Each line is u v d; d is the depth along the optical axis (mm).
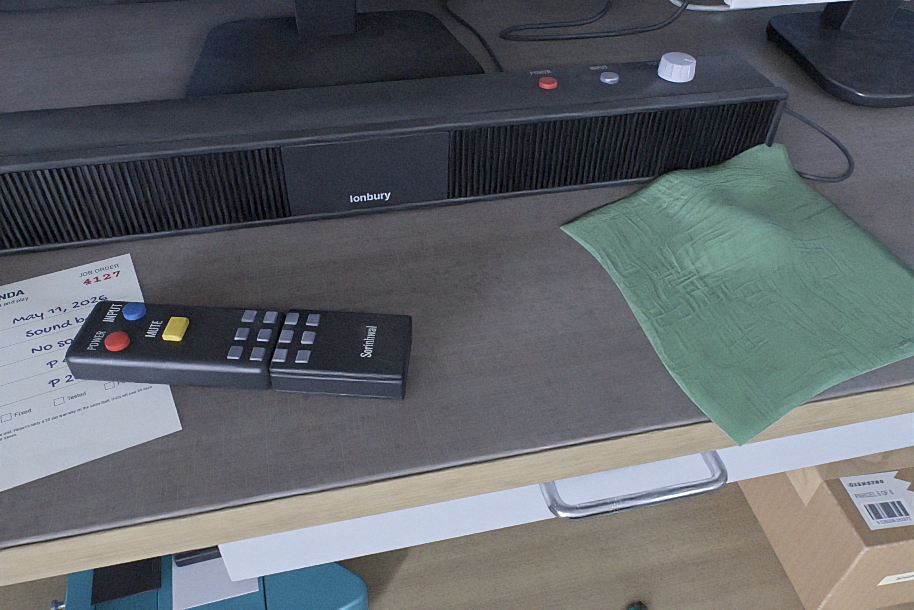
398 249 452
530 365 383
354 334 370
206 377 357
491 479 348
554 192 495
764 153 510
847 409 381
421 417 356
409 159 453
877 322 412
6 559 304
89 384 366
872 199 506
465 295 422
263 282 426
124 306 380
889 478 758
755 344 398
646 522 883
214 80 579
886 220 488
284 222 461
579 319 410
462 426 353
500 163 470
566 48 677
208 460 335
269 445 342
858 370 385
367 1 750
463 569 833
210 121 438
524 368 382
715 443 373
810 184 518
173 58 641
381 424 353
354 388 358
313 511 332
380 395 360
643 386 375
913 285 437
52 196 426
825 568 764
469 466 338
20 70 617
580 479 437
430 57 621
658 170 512
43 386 364
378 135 436
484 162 480
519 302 419
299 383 357
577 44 685
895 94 592
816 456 487
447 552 848
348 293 421
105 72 618
